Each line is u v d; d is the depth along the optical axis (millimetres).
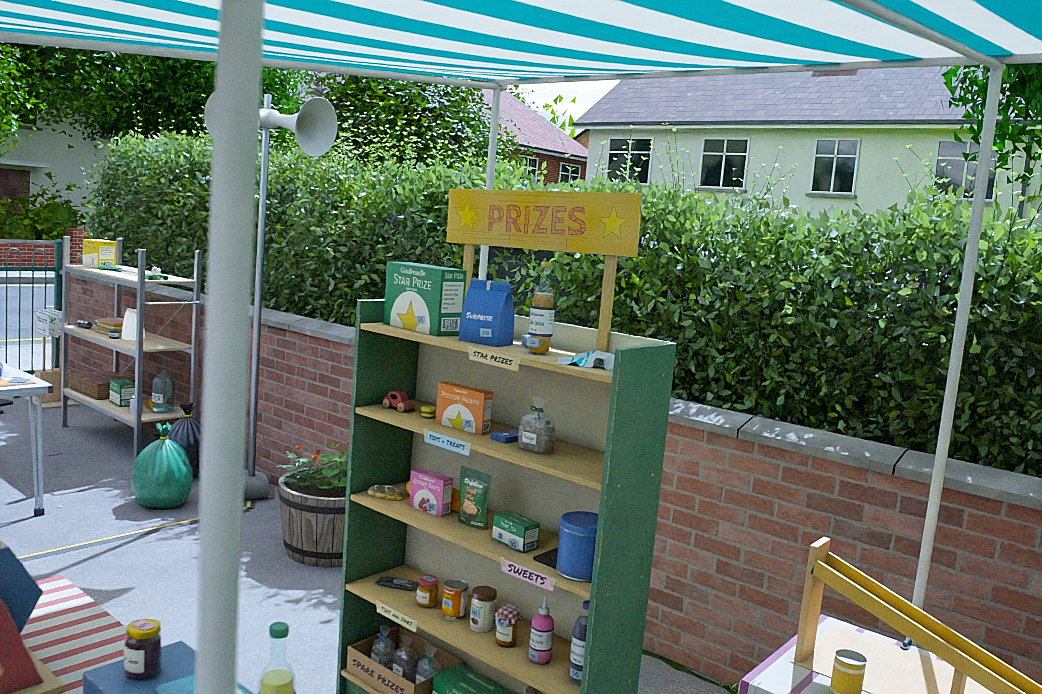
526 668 2609
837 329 3519
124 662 1691
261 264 5156
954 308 3330
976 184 2373
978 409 3072
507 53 2037
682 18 1645
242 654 3411
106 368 7046
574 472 2435
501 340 2695
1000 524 2809
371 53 2104
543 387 2833
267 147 5068
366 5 1492
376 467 3134
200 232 6682
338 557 4318
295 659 3411
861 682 2003
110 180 7815
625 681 2578
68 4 1582
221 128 602
